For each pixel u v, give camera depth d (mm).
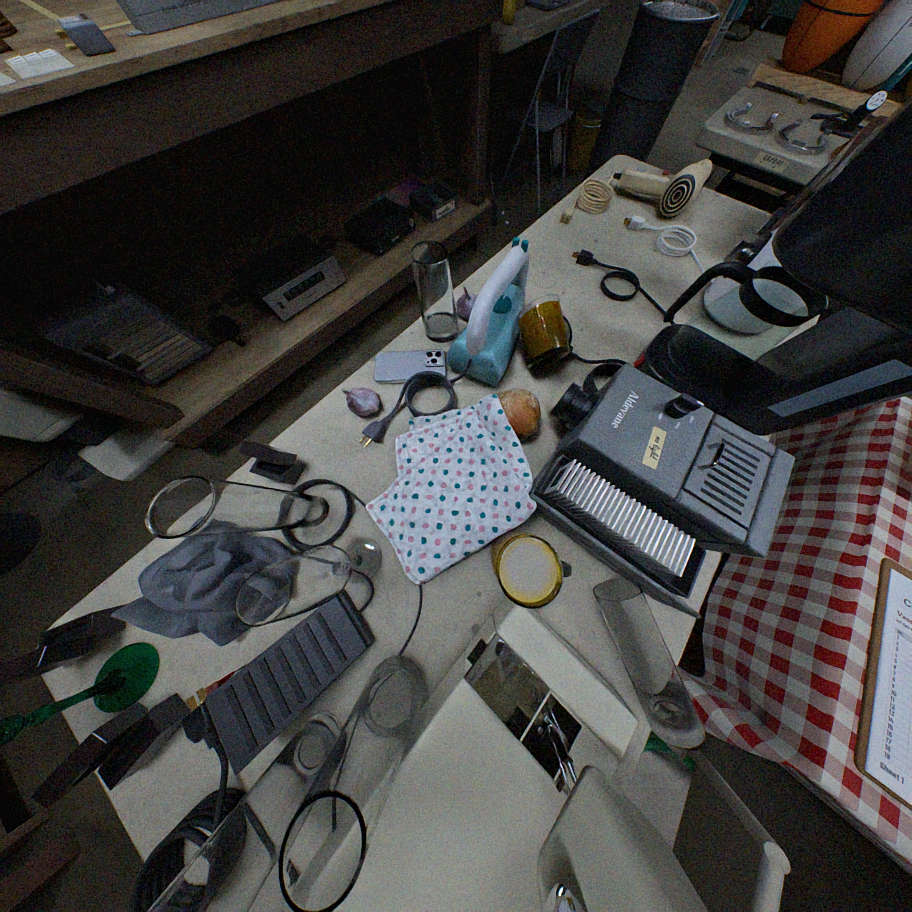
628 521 257
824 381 263
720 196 633
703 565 330
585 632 300
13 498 1035
